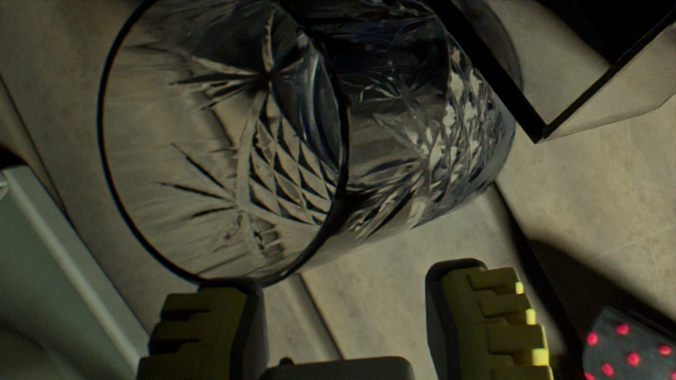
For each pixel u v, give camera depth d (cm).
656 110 38.8
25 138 50.7
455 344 26.0
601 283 40.1
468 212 41.9
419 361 43.3
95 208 49.0
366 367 19.1
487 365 25.1
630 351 37.1
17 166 49.6
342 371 19.0
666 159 38.8
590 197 40.0
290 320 45.4
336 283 44.4
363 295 44.0
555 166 40.4
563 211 40.4
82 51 48.5
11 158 50.7
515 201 41.1
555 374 41.1
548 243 40.8
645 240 39.3
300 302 45.5
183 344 25.8
